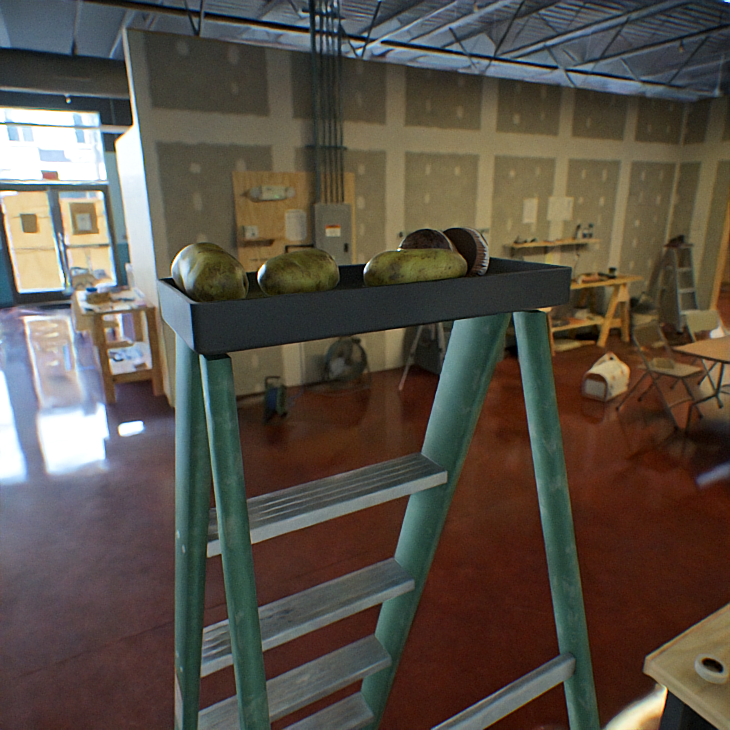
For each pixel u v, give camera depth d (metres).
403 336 6.132
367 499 0.793
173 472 3.818
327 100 5.027
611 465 3.859
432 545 0.975
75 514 3.313
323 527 3.158
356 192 5.403
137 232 5.400
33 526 3.194
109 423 4.678
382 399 5.182
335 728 1.352
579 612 0.681
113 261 10.737
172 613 2.507
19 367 6.305
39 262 10.141
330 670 1.177
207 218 4.764
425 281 0.517
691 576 2.720
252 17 7.199
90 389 5.537
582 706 0.693
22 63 6.372
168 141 4.460
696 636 1.196
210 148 4.632
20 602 2.586
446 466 0.861
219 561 2.867
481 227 6.292
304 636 2.368
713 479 3.655
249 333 0.441
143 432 4.488
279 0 6.505
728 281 12.092
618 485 3.589
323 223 5.154
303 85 4.885
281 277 0.510
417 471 0.856
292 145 4.971
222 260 0.462
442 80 5.563
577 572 0.678
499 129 6.070
